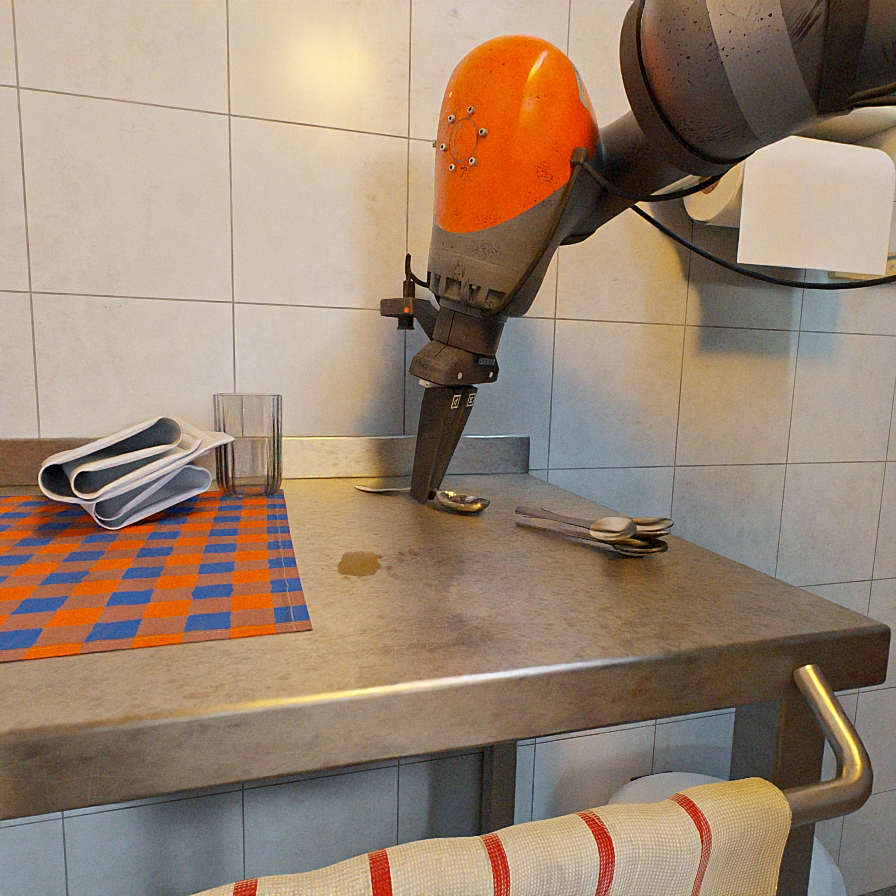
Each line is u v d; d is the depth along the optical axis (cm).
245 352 69.1
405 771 81.4
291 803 77.6
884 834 109.0
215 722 23.4
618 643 29.9
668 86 37.2
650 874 23.7
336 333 71.5
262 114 66.4
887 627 32.8
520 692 27.0
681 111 37.7
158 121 63.8
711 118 37.0
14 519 49.9
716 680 29.9
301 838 78.6
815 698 30.0
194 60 63.9
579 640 30.1
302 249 69.3
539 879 22.3
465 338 52.4
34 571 37.8
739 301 86.1
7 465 62.7
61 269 63.1
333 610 33.1
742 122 36.8
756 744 35.5
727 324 86.1
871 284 46.1
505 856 22.2
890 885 111.3
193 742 23.3
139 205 64.3
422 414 55.8
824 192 71.1
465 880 21.4
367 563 40.9
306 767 24.7
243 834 76.4
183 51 63.6
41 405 64.2
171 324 66.6
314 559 41.7
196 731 23.3
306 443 70.7
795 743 34.3
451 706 26.1
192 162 65.1
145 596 34.2
